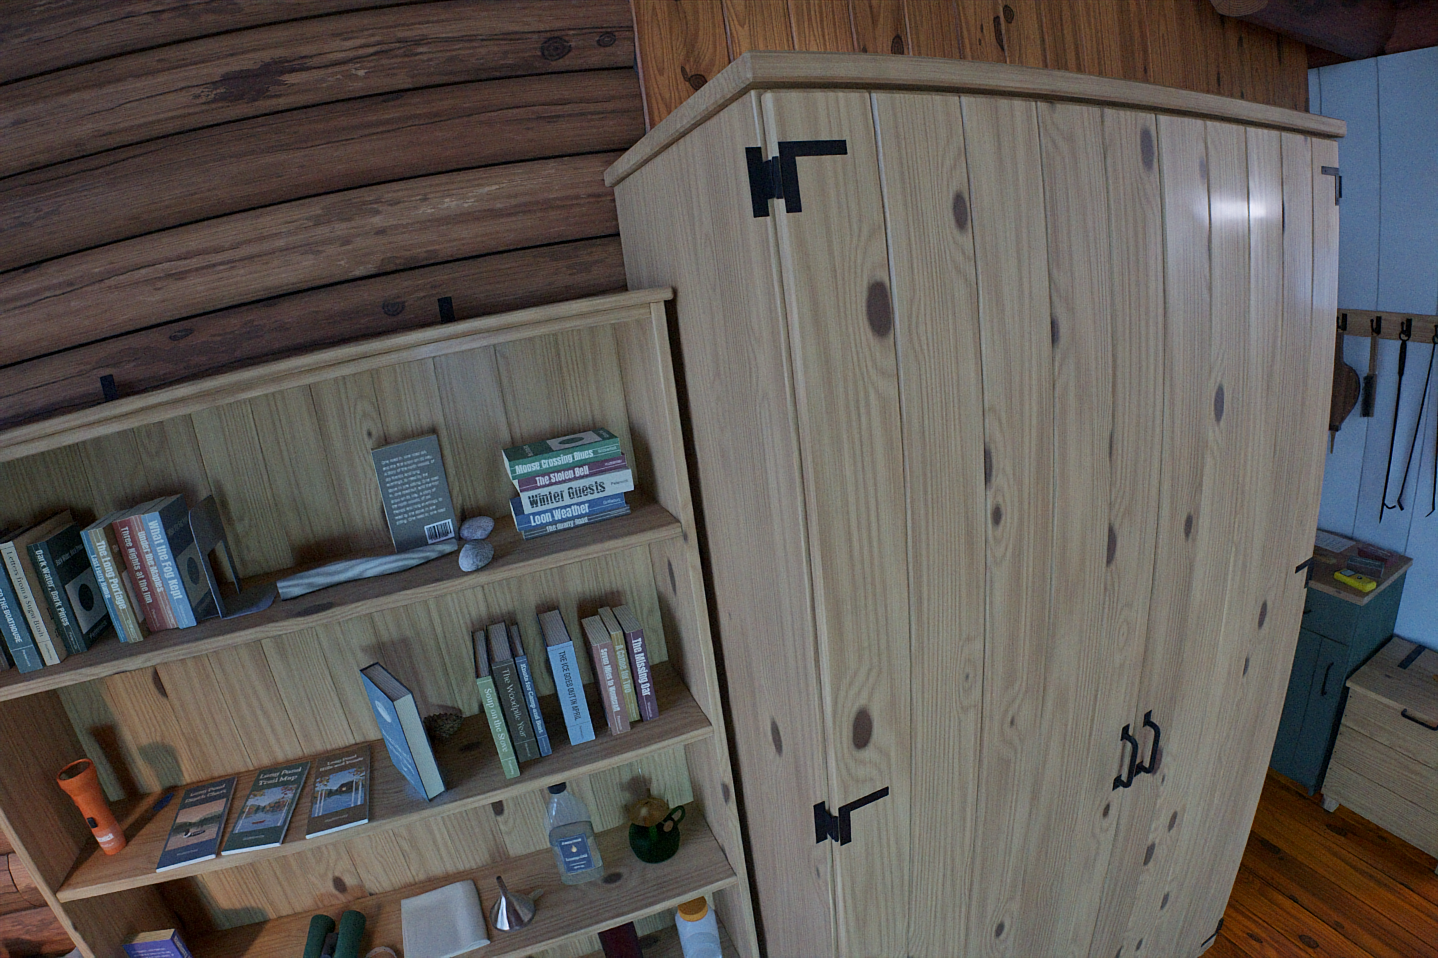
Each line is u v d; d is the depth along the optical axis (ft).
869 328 2.340
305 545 3.634
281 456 3.488
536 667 4.292
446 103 3.532
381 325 3.682
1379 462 6.442
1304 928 5.103
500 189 3.746
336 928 3.924
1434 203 5.265
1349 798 5.994
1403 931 4.689
